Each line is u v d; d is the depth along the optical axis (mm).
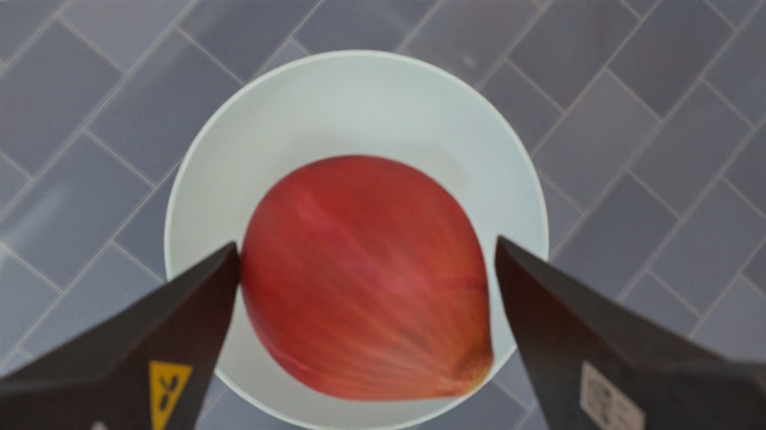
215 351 109
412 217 108
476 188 352
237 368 302
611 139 412
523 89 403
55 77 366
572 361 90
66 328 369
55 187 367
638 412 72
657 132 416
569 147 408
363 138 360
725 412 56
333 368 106
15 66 363
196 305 99
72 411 65
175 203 286
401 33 392
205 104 377
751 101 424
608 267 413
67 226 368
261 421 385
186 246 301
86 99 368
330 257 103
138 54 372
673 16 416
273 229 113
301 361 110
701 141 420
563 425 95
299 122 338
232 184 330
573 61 407
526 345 109
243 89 287
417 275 103
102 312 372
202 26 376
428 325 103
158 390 86
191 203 302
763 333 429
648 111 415
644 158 415
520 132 403
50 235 367
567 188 408
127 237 373
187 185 293
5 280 364
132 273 374
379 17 390
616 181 413
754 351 428
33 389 58
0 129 362
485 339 110
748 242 426
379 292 101
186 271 105
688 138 419
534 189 309
